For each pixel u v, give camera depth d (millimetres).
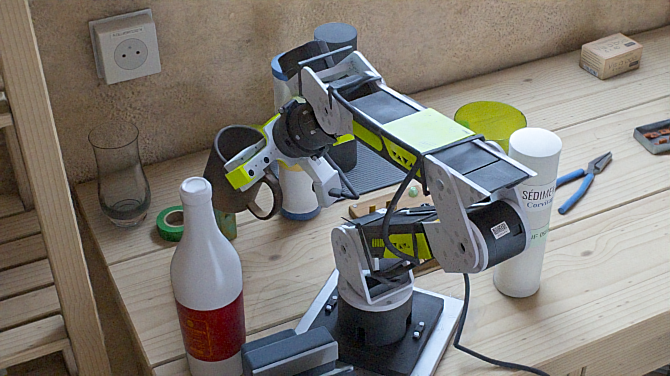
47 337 1201
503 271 1264
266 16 1500
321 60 1113
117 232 1400
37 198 1059
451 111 1653
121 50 1368
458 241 903
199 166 1531
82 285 1154
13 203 1425
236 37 1498
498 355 1196
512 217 898
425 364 1169
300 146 1150
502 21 1726
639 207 1432
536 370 1170
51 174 1050
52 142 1029
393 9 1614
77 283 1149
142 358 1232
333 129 1051
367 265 1107
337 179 1204
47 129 1017
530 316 1250
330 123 1054
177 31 1439
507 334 1225
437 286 1299
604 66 1713
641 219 1409
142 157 1535
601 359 1242
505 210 902
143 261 1346
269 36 1520
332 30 1386
